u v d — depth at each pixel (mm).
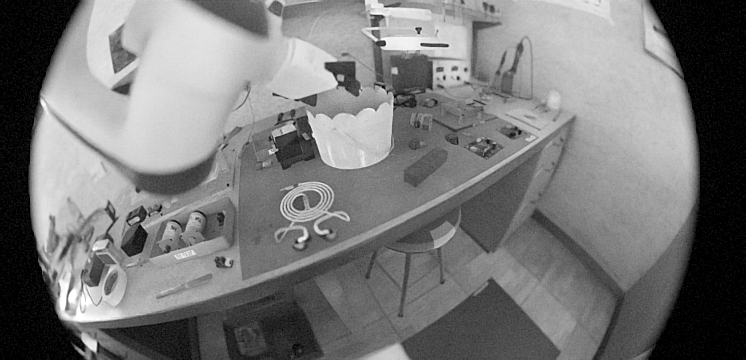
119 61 234
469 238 1160
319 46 781
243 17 82
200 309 216
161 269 246
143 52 60
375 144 415
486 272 959
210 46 78
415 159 444
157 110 79
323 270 286
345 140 391
